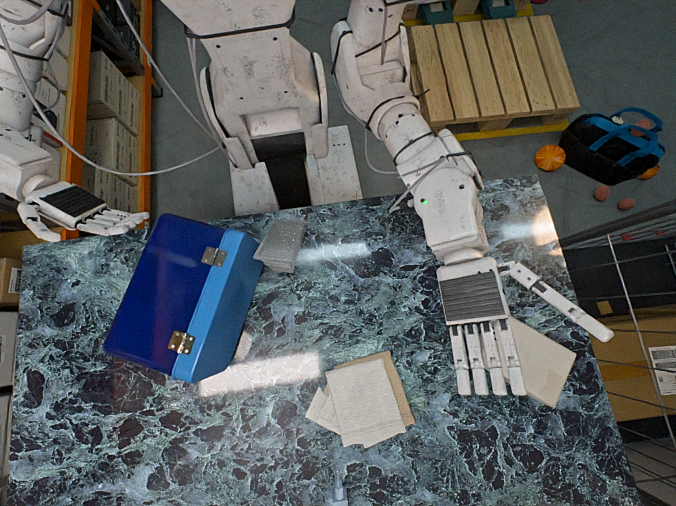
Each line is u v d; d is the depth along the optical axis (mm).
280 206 896
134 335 493
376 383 616
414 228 705
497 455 606
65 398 619
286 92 494
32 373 628
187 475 592
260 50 399
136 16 1582
